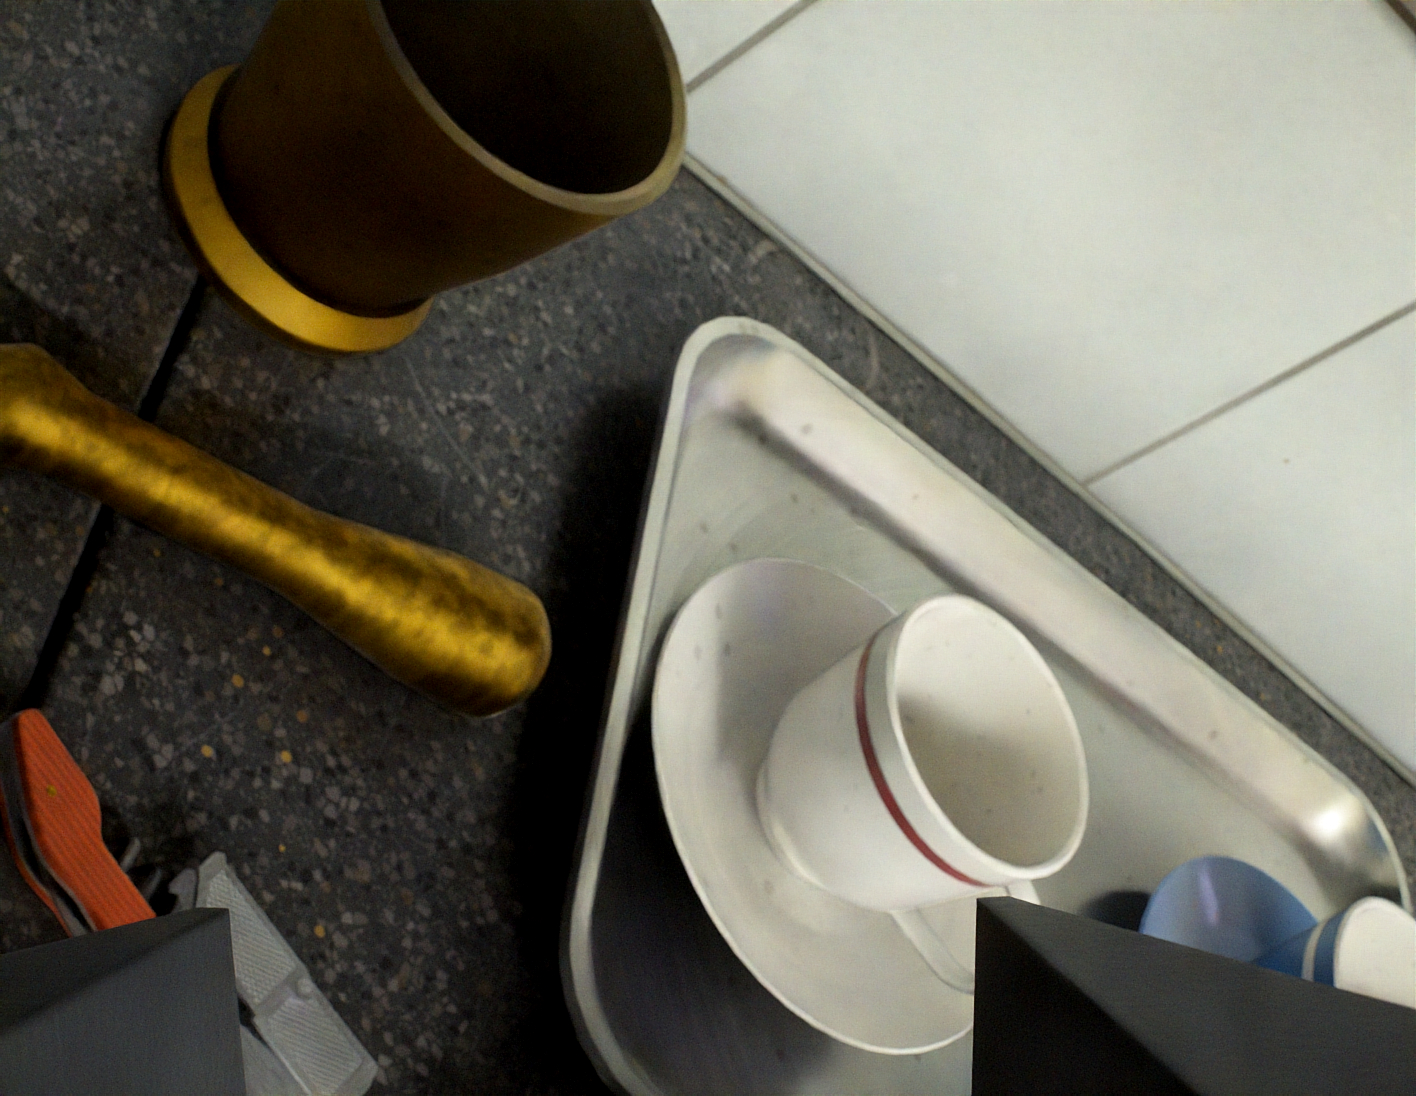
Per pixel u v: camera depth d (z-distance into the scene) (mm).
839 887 615
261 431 581
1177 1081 77
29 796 480
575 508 648
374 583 550
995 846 636
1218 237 738
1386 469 799
